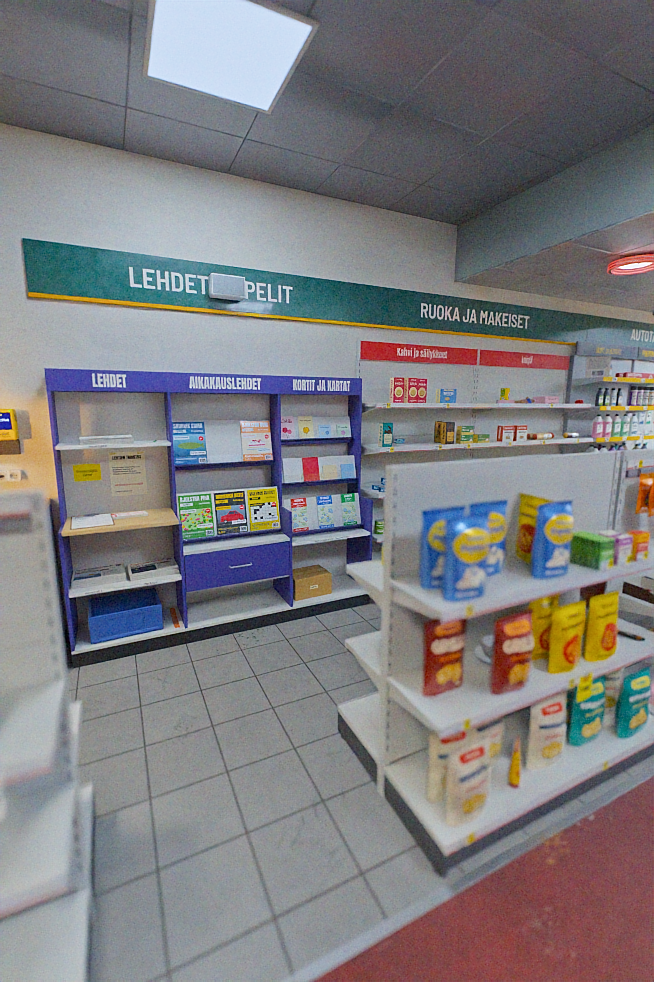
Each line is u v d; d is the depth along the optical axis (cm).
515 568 168.7
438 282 365.6
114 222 262.1
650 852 153.0
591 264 325.9
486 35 177.3
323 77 200.2
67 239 253.7
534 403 412.5
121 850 153.3
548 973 120.4
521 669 152.1
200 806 170.1
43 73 198.2
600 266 330.6
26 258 245.6
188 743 201.8
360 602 340.2
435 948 125.8
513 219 315.0
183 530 285.7
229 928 130.5
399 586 152.4
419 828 152.5
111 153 256.0
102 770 186.8
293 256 310.8
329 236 319.5
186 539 283.0
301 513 317.6
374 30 175.0
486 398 404.4
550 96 212.1
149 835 158.6
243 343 305.7
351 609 334.6
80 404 268.4
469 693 155.3
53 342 258.8
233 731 209.3
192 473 303.7
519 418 426.4
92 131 240.2
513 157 264.4
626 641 189.9
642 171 239.2
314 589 326.5
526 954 124.5
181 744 201.2
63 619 281.7
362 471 360.3
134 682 246.0
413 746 177.5
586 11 166.4
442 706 148.6
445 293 370.3
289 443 324.0
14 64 193.0
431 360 369.7
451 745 153.4
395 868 147.5
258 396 314.7
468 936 128.7
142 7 165.2
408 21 170.9
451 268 368.8
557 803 167.7
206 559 279.7
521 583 154.5
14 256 244.7
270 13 166.5
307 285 316.6
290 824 162.9
